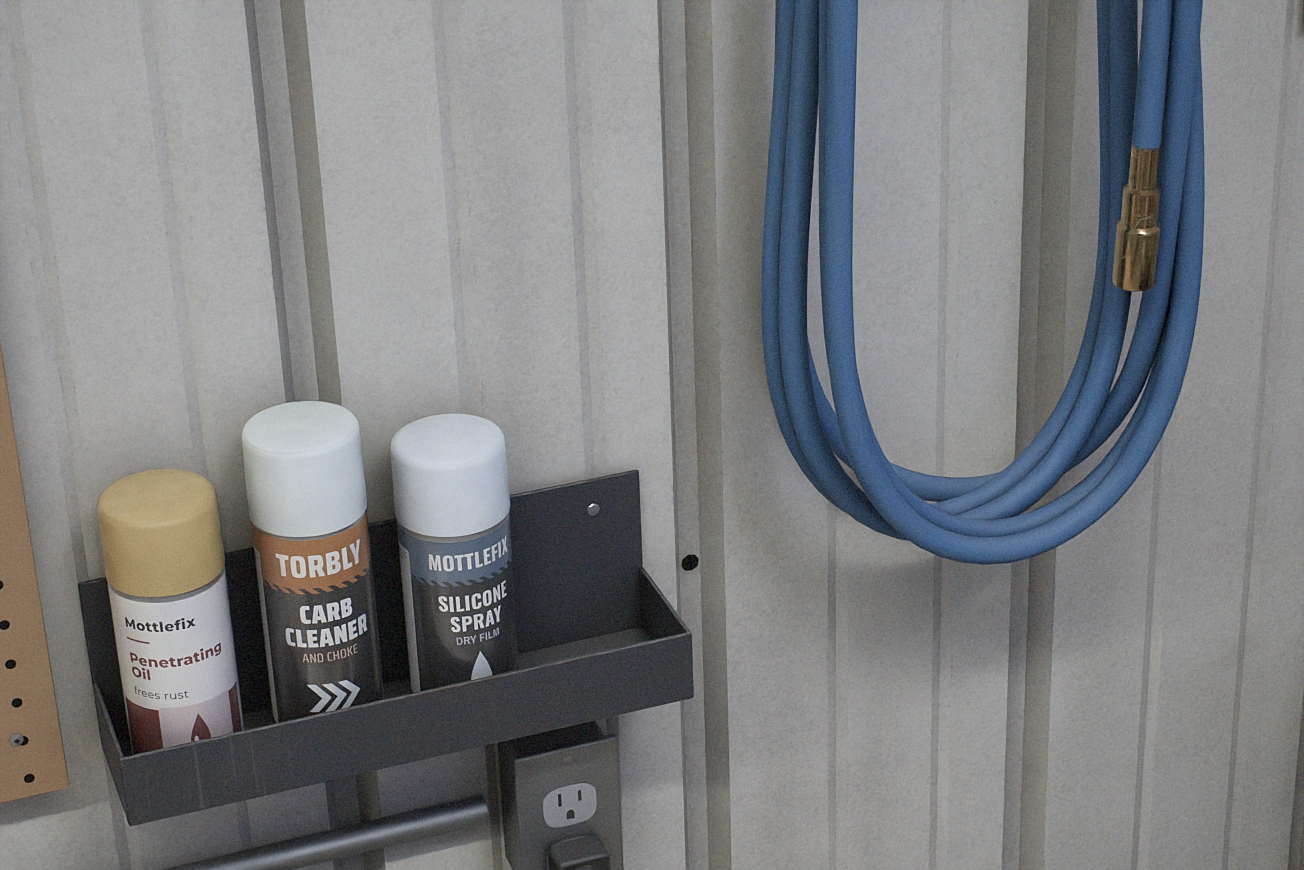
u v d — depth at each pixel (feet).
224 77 4.830
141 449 5.083
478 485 5.055
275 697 5.193
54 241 4.854
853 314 5.482
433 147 5.022
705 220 5.308
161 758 5.028
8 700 5.119
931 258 5.487
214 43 4.798
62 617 5.176
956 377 5.632
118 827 5.419
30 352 4.928
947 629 5.909
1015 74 5.371
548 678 5.241
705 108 5.197
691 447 5.562
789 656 5.792
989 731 6.066
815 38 4.886
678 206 5.316
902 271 5.477
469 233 5.122
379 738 5.170
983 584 5.884
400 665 5.448
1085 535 5.921
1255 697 6.291
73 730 5.287
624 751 5.752
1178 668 6.174
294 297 5.125
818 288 5.428
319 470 4.928
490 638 5.208
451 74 4.980
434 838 5.683
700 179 5.276
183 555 4.910
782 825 5.981
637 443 5.440
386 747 5.184
